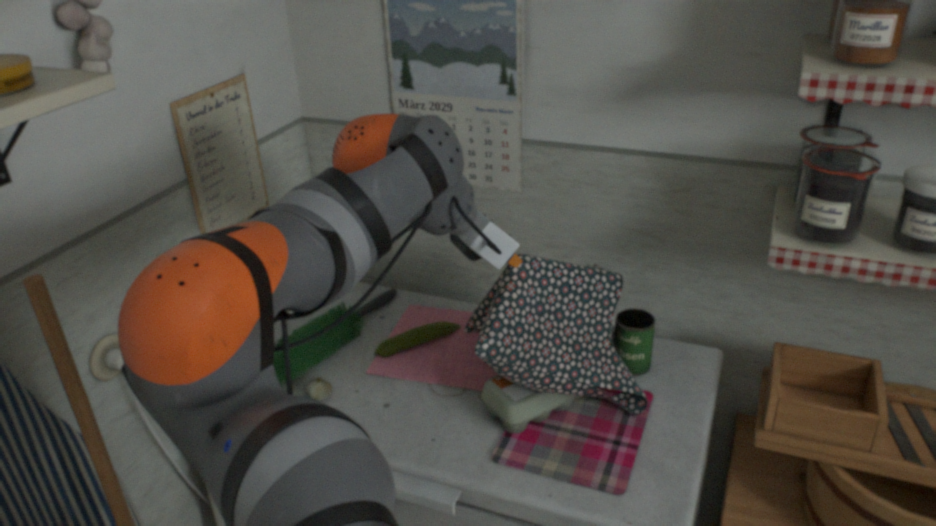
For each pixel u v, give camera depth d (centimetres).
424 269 181.7
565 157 153.4
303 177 178.6
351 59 162.1
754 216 143.9
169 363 66.4
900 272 112.7
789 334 152.7
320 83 168.1
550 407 128.3
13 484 112.1
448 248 175.9
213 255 69.4
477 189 165.2
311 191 85.7
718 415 168.7
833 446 123.6
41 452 117.2
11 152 108.6
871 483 143.1
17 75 90.7
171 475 151.5
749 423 162.4
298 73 169.1
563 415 131.9
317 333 94.1
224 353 68.4
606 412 132.2
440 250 177.1
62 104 92.6
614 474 119.0
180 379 67.3
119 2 122.0
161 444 142.7
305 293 79.1
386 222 89.0
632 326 144.7
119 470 138.0
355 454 60.2
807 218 116.7
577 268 125.8
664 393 136.9
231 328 68.4
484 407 135.3
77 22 109.6
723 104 136.5
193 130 141.4
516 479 119.5
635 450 123.6
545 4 140.4
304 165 178.2
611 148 148.5
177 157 139.4
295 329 145.6
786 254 118.2
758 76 131.9
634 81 140.7
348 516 55.2
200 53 140.8
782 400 124.1
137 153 130.4
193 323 65.7
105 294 128.5
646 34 135.9
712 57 133.4
